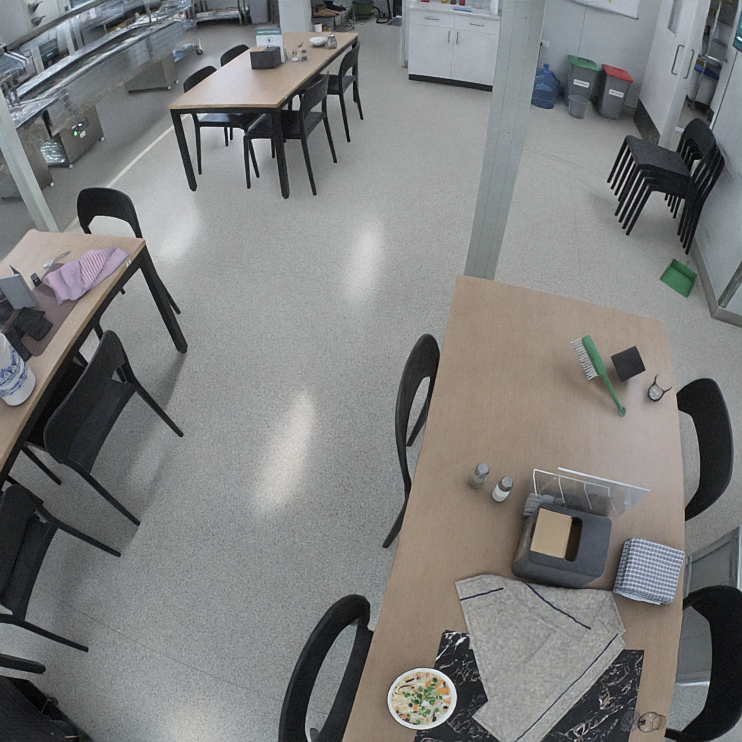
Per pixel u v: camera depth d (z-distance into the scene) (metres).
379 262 2.788
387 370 2.340
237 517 1.912
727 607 0.956
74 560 1.755
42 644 1.504
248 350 2.421
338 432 2.147
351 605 1.058
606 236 2.981
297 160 3.511
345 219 3.037
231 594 1.719
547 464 1.246
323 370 2.344
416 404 2.227
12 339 1.522
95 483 1.598
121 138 4.039
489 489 1.211
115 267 1.735
